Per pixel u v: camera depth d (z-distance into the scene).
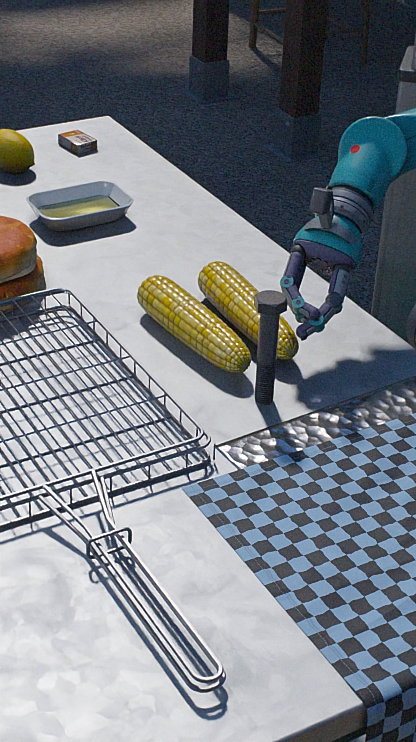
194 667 0.955
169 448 1.148
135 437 1.212
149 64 4.430
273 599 1.023
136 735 0.896
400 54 4.625
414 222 1.699
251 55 4.555
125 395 1.274
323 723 0.914
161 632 0.955
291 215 3.390
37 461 1.173
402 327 1.789
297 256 1.302
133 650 0.968
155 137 3.840
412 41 4.767
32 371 1.307
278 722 0.911
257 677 0.949
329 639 0.985
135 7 5.031
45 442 1.200
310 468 1.176
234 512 1.117
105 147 1.837
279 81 4.322
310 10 3.504
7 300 1.374
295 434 1.224
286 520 1.109
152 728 0.902
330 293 1.284
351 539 1.090
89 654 0.963
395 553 1.076
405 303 1.767
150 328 1.391
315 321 1.272
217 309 1.406
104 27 4.787
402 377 1.321
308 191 3.531
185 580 1.039
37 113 3.982
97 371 1.258
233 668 0.956
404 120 1.362
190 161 3.688
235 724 0.908
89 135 1.875
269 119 4.005
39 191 1.696
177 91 4.200
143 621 0.976
